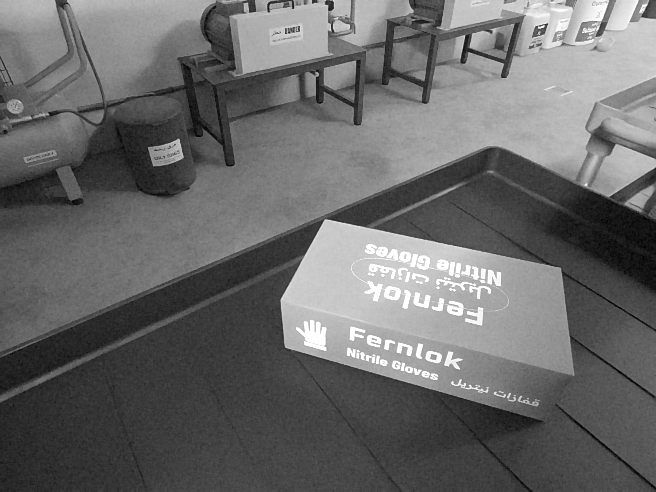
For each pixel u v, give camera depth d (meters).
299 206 2.058
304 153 2.451
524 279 0.401
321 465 0.340
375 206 0.559
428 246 0.435
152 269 1.719
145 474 0.333
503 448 0.351
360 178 2.256
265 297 0.474
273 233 1.901
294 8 2.146
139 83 2.361
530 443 0.355
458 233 0.563
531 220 0.587
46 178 2.219
